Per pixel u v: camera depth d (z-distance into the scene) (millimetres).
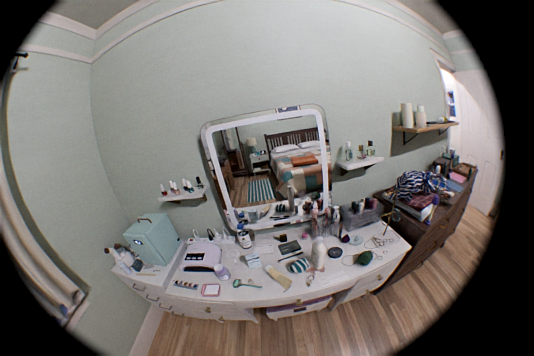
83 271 335
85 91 600
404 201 497
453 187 345
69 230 387
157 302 590
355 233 617
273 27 555
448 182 413
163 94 670
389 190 628
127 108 688
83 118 620
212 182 786
